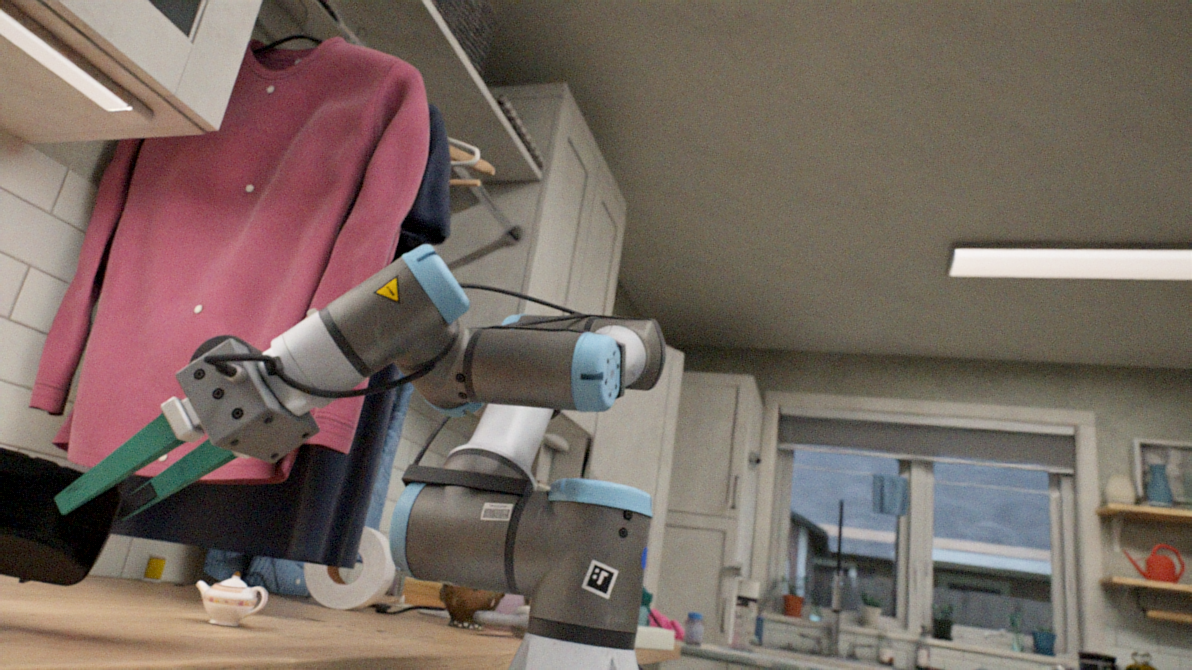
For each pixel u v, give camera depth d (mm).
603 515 633
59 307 1078
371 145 1044
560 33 2163
